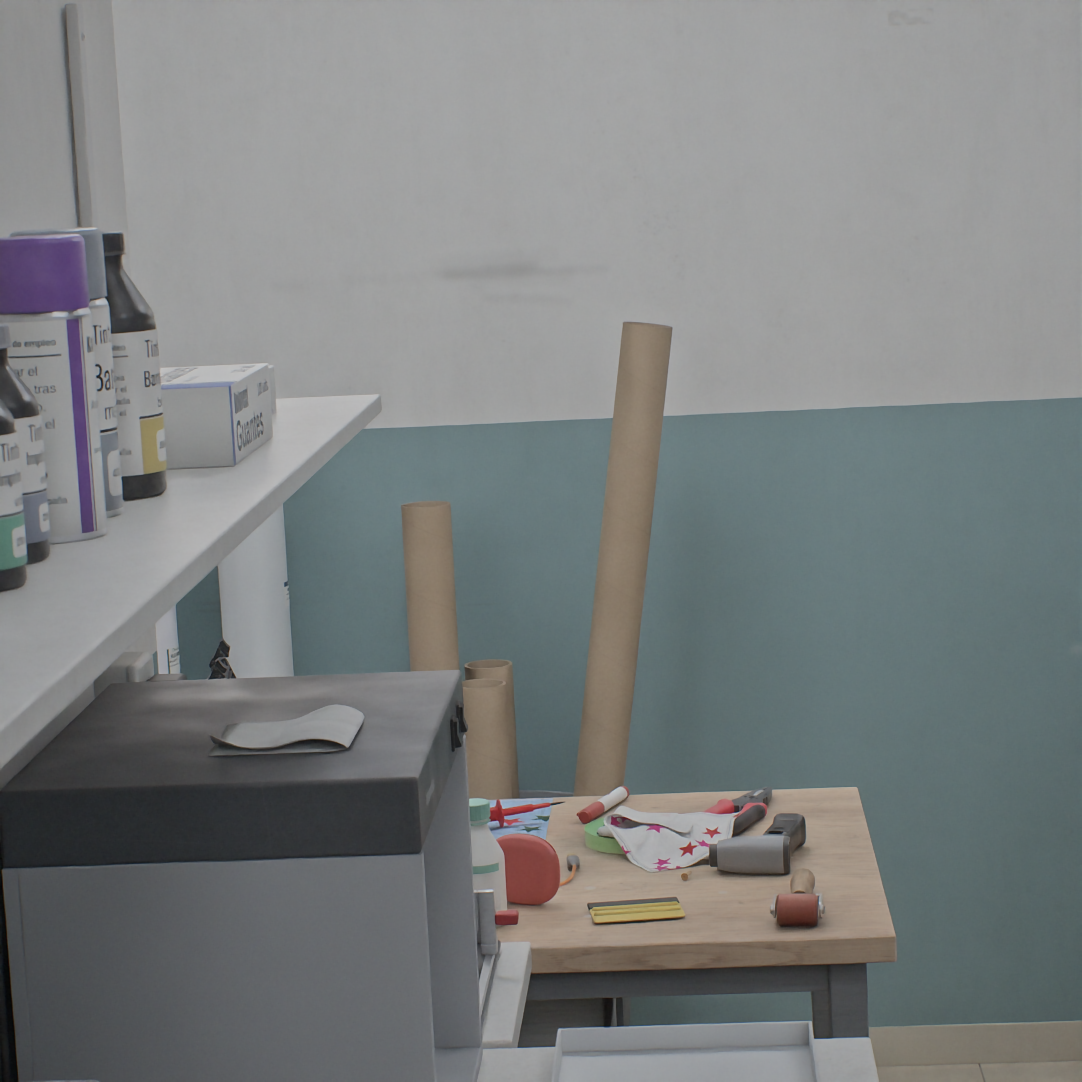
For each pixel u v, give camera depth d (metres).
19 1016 2.132
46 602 1.594
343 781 2.092
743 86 4.905
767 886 3.144
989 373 4.956
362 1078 2.124
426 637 4.792
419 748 2.184
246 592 4.874
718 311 4.965
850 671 5.048
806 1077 2.443
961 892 5.097
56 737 2.294
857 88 4.895
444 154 4.950
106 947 2.120
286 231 4.985
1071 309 4.932
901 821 5.083
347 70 4.938
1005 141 4.895
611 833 3.316
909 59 4.883
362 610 5.079
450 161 4.951
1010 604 5.014
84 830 2.107
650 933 2.984
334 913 2.106
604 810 3.509
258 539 4.863
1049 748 5.049
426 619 4.788
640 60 4.908
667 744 5.085
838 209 4.928
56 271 1.813
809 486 5.002
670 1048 2.536
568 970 2.957
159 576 1.670
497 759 4.734
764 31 4.889
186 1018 2.125
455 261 4.977
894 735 5.061
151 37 4.947
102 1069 2.134
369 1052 2.121
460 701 2.442
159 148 4.975
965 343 4.950
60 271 1.815
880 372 4.966
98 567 1.719
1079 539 4.991
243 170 4.973
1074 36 4.862
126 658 2.637
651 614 5.052
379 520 5.053
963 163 4.904
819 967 2.979
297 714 2.338
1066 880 5.083
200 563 1.759
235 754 2.192
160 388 2.061
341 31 4.928
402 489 5.042
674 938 2.961
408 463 5.035
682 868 3.239
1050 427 4.964
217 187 4.980
